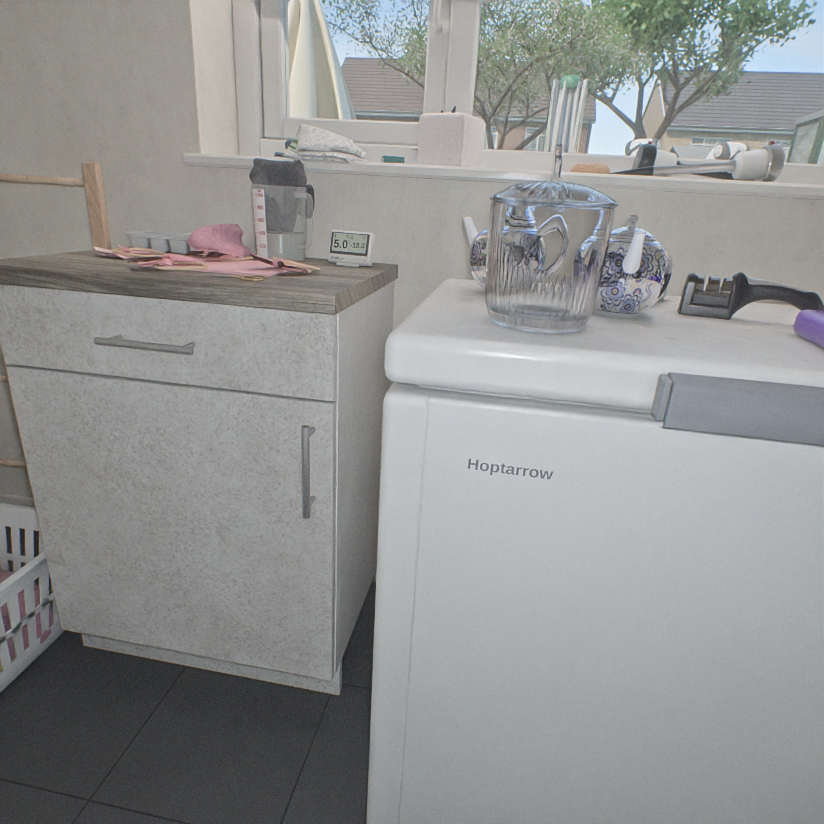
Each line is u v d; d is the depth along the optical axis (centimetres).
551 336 64.1
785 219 111.3
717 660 68.3
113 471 104.7
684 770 75.1
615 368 58.0
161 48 120.9
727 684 69.2
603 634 69.9
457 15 125.2
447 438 64.4
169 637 117.2
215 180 128.7
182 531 106.7
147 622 116.8
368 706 119.6
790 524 60.8
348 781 104.0
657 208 114.7
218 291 86.3
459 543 69.0
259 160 117.3
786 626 65.1
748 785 74.0
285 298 84.8
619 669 71.3
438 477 66.4
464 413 63.0
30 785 100.0
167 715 114.8
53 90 128.2
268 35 135.7
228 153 139.2
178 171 129.5
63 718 112.8
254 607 110.1
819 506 59.5
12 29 125.1
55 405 101.8
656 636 68.6
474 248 89.0
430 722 80.2
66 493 108.6
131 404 98.8
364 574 133.5
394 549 71.0
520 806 82.9
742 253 114.8
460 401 62.9
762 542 62.0
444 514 68.0
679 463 60.6
